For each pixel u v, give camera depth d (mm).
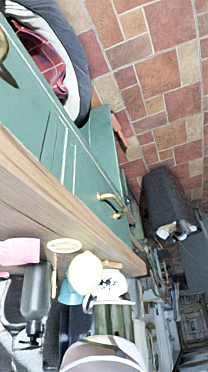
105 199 438
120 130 1162
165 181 1416
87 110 885
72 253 314
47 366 640
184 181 1725
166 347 3040
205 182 1766
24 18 566
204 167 1584
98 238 270
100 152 841
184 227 1177
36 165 175
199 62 900
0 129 142
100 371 102
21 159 157
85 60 799
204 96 1058
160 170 1499
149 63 898
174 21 748
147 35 795
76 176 318
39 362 639
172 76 956
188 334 4890
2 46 165
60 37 692
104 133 907
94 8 697
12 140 152
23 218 205
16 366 537
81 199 310
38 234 242
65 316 804
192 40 816
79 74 807
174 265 4559
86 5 685
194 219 1348
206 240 1793
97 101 1045
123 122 1169
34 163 173
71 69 790
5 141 144
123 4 691
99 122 976
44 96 297
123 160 1441
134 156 1416
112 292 386
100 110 1039
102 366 107
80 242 275
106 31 773
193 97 1060
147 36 798
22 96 230
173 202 1286
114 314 1053
